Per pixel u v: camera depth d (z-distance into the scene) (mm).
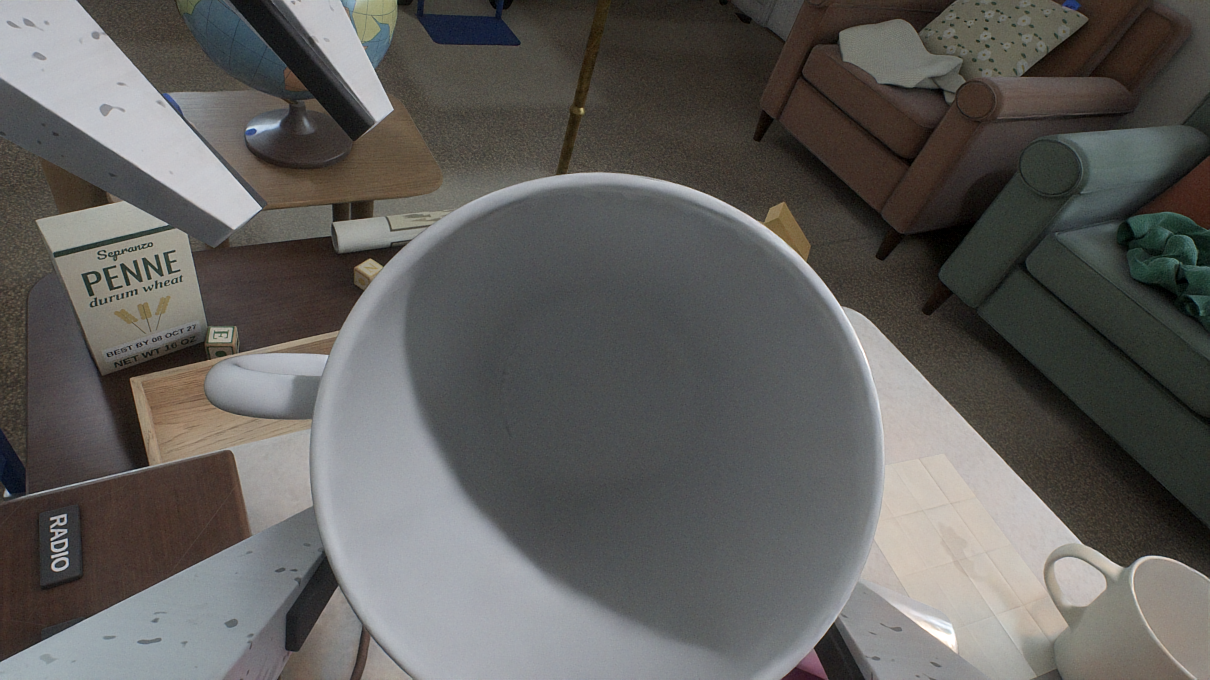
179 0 901
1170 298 1590
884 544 524
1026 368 2019
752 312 136
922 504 561
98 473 735
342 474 106
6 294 1349
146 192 96
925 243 2388
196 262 973
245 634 86
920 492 570
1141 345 1564
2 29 84
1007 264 1817
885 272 2194
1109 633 436
